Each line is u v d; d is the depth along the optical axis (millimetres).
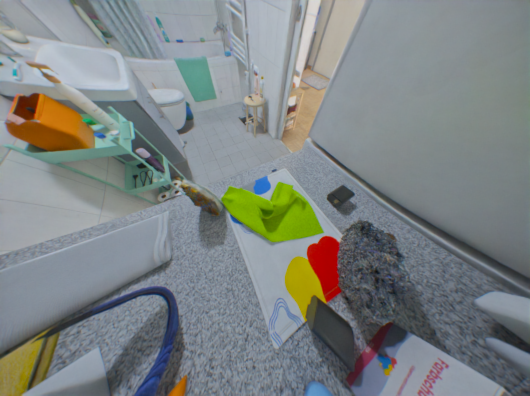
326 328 214
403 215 357
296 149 1825
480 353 245
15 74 771
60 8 1337
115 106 871
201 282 272
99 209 797
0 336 259
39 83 772
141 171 1083
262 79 1500
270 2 1238
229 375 219
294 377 218
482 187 263
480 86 235
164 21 2137
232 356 226
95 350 240
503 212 263
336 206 362
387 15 281
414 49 264
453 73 245
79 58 1050
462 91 244
